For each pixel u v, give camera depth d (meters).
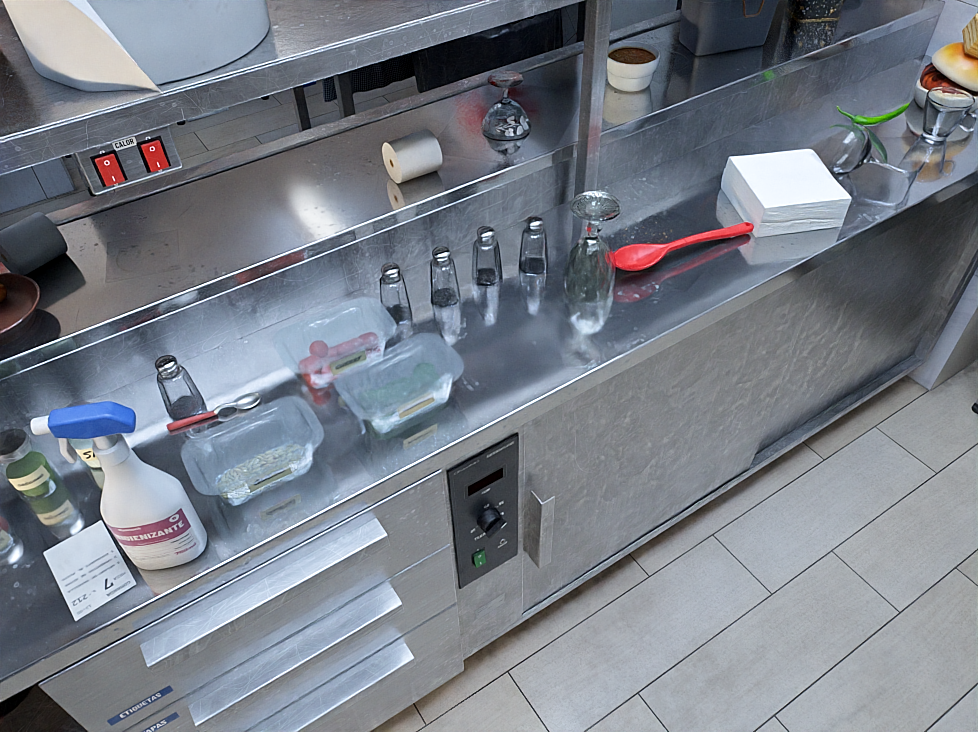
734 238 1.412
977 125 1.665
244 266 1.189
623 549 1.790
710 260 1.370
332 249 1.255
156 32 0.883
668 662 1.767
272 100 3.673
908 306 1.936
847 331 1.809
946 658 1.758
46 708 1.115
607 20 1.220
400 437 1.110
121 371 1.174
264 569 1.025
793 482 2.099
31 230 1.157
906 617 1.827
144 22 0.872
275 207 1.296
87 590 0.954
